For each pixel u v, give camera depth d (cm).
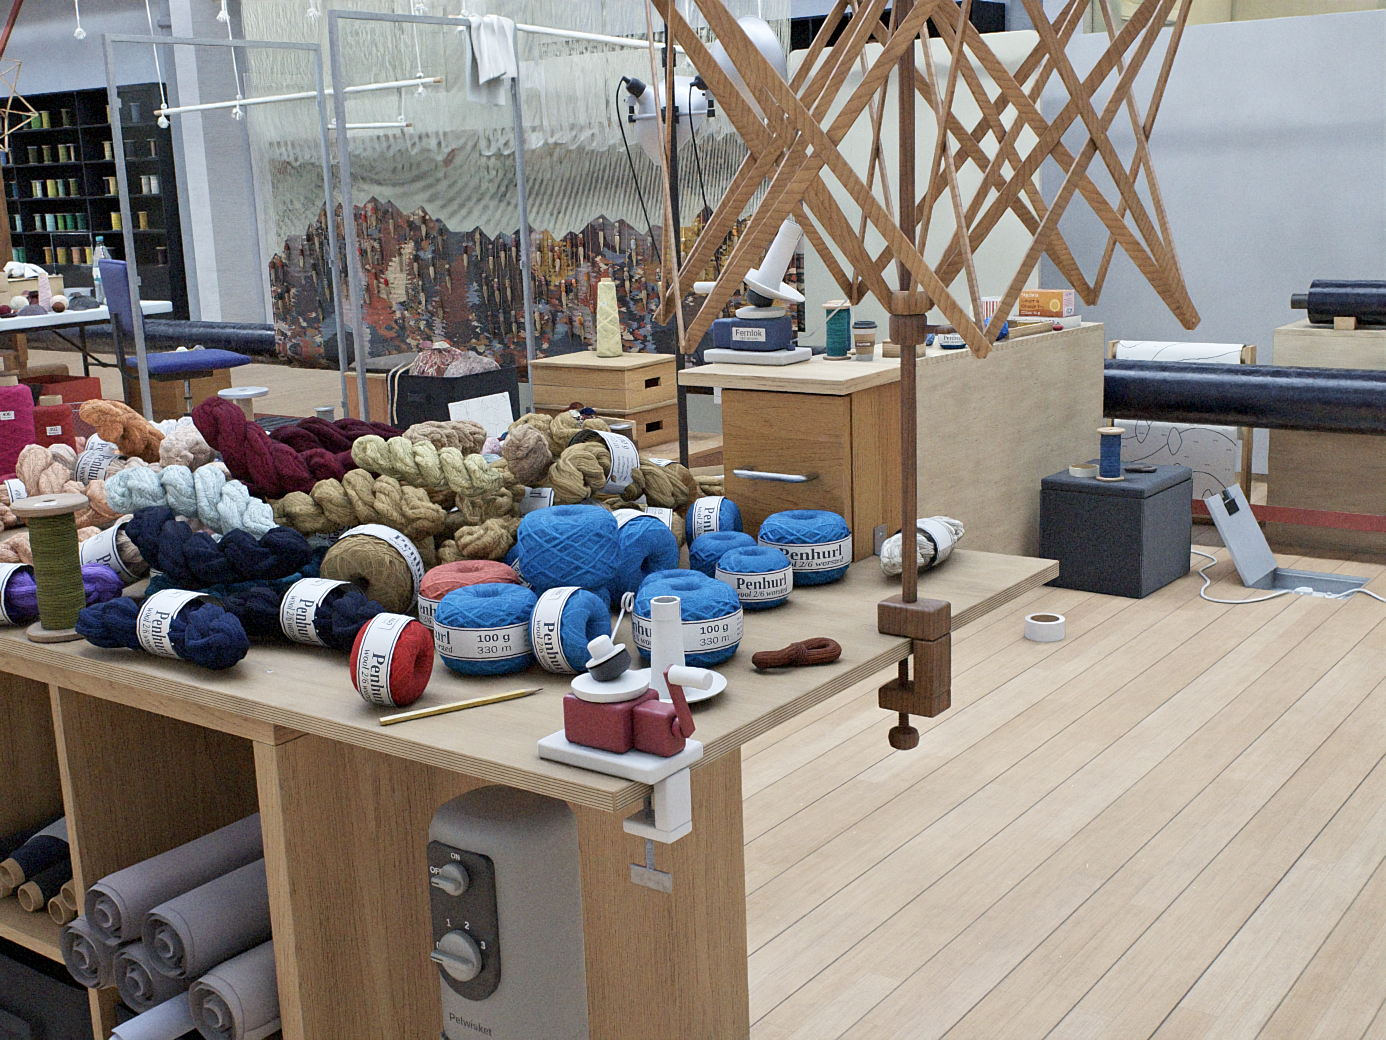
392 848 169.4
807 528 183.9
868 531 197.8
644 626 156.3
